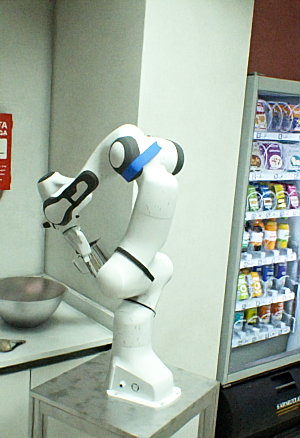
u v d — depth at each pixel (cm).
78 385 165.7
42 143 244.8
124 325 159.2
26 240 249.0
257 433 280.1
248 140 233.4
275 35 359.6
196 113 210.5
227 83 216.9
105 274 151.7
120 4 199.8
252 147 235.6
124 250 153.5
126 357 160.2
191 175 214.8
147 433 143.8
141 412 153.5
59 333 207.4
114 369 160.8
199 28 203.8
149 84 195.4
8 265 246.1
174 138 206.5
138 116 195.4
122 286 150.6
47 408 158.2
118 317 160.6
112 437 146.6
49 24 236.5
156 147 152.7
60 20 233.0
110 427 146.4
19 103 235.2
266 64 359.7
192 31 202.2
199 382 173.1
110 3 204.6
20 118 236.7
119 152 149.2
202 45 206.1
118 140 150.7
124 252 153.1
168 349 224.9
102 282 152.1
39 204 249.5
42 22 234.5
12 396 189.3
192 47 203.5
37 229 251.2
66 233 197.0
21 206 244.5
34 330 208.4
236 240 241.7
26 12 229.7
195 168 215.3
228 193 228.5
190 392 166.5
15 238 245.7
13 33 228.1
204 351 237.7
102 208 216.1
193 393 166.1
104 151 164.2
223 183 225.7
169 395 161.2
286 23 363.5
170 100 202.1
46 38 236.9
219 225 228.9
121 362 160.7
